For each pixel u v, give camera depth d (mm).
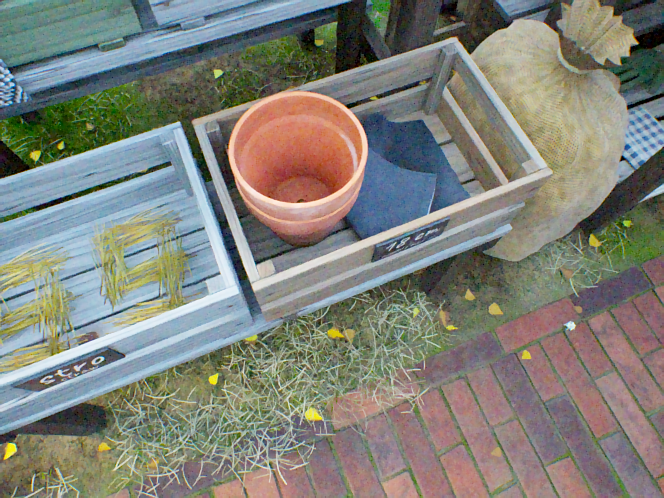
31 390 544
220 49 941
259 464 900
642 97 1117
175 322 551
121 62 545
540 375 973
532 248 965
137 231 722
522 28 838
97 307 691
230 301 565
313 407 939
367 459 904
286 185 726
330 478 890
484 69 833
